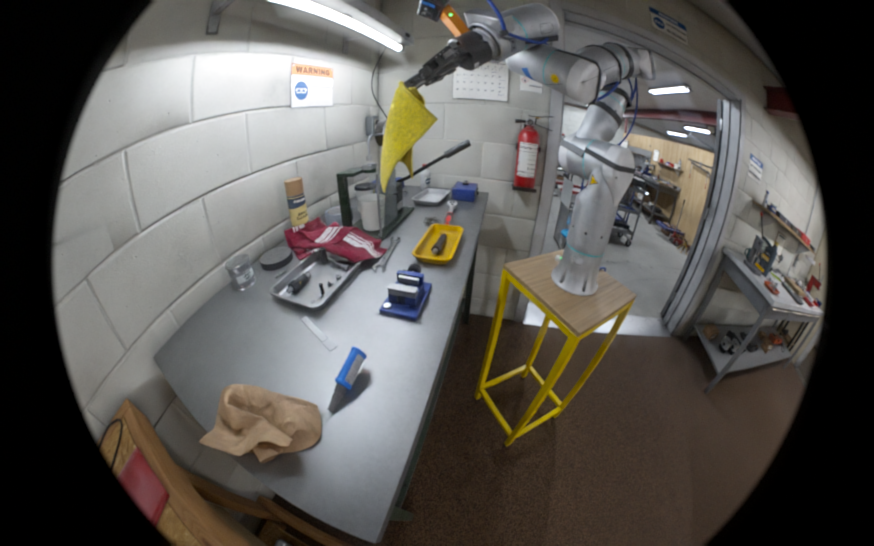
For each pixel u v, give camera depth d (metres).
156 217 0.296
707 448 0.524
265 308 0.492
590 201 0.550
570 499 0.658
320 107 0.810
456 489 0.788
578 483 0.723
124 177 0.173
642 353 1.368
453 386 1.297
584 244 0.602
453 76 1.075
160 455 0.123
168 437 0.239
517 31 0.304
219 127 0.419
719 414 0.668
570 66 0.326
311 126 0.797
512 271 0.758
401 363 0.404
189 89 0.268
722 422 0.600
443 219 0.954
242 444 0.209
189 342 0.353
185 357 0.316
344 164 1.082
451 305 0.538
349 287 0.580
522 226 1.410
